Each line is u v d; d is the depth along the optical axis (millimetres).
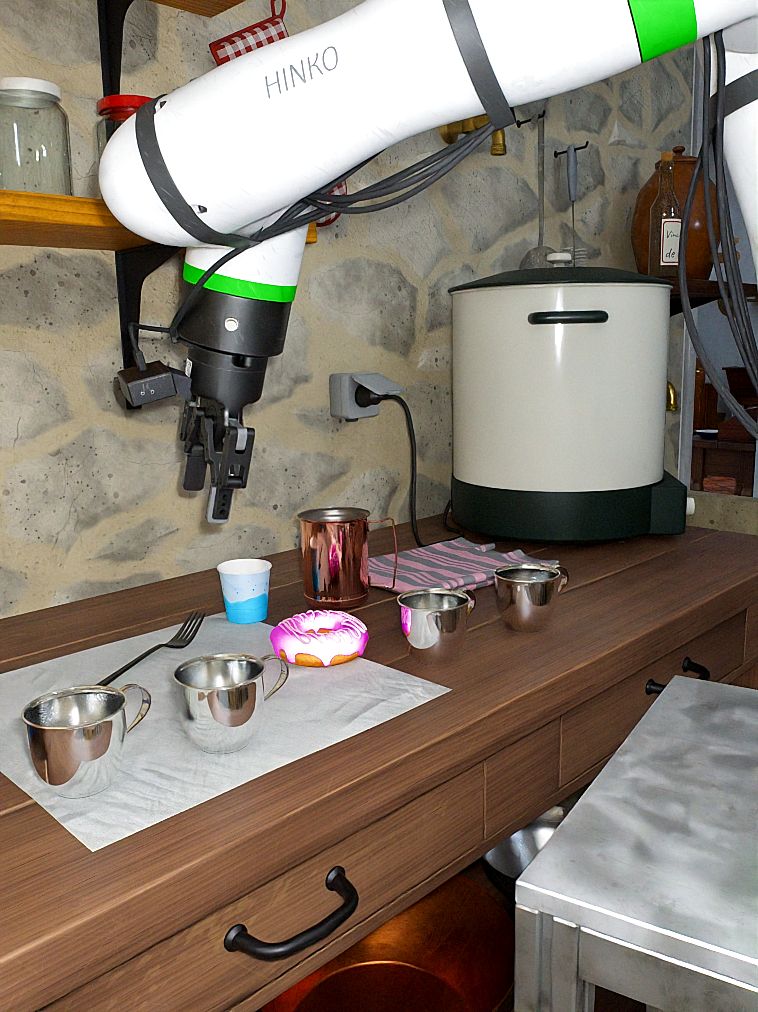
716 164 631
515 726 794
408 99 542
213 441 809
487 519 1365
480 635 959
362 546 1057
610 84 1865
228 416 791
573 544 1329
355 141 568
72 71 1036
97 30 1051
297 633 872
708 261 1852
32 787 645
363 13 535
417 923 1305
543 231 1755
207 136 568
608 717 999
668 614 1014
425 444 1579
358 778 653
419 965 1294
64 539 1106
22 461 1054
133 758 688
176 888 541
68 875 537
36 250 1033
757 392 721
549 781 922
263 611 1022
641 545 1348
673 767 641
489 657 892
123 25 1033
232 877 573
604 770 639
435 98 540
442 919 1288
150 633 987
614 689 1001
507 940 1168
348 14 545
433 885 797
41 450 1069
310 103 549
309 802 619
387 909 753
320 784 644
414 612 854
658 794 604
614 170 1917
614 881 508
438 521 1560
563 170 1779
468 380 1362
